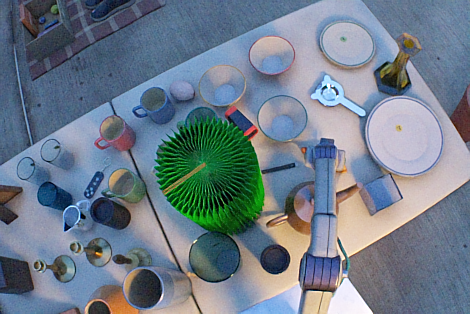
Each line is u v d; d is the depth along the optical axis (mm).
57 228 1103
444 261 1611
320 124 1109
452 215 1672
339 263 588
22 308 1033
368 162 1058
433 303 1558
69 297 1033
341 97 1111
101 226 1089
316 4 1241
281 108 1108
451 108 1835
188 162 802
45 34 2054
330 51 1160
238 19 2138
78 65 2178
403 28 2010
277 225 1004
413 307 1568
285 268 883
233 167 790
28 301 1039
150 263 1034
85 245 1077
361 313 1093
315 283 580
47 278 1057
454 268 1592
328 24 1211
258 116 1070
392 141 1049
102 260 1048
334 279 574
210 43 2107
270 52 1181
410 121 1060
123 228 1076
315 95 1120
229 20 2143
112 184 1048
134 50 2156
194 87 1192
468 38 1950
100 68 2148
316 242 604
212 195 779
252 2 2166
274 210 1049
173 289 819
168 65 2095
